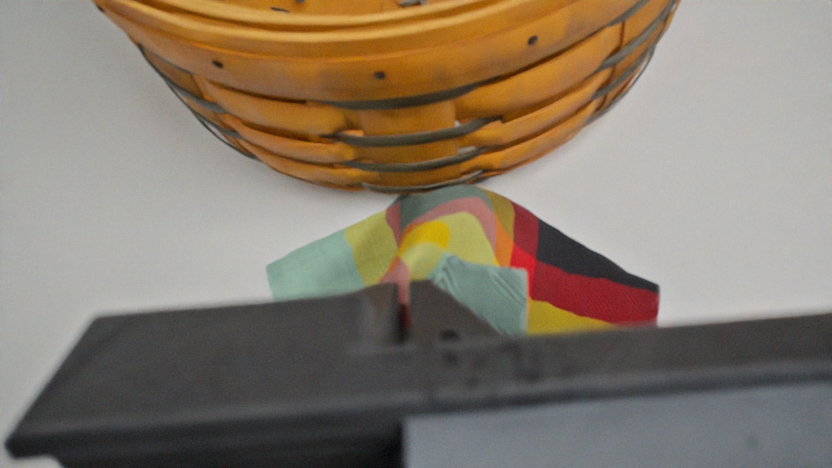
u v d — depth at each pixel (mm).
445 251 130
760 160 223
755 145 226
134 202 247
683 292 207
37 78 280
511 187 230
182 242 237
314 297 60
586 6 143
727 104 234
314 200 237
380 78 144
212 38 142
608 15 155
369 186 209
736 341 50
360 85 148
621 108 238
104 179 253
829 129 225
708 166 224
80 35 288
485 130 179
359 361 51
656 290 203
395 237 222
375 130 174
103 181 252
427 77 147
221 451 54
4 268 241
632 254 214
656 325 53
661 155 228
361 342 55
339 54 138
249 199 241
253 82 154
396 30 133
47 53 286
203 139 255
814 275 204
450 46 137
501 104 168
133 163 254
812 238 209
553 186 228
